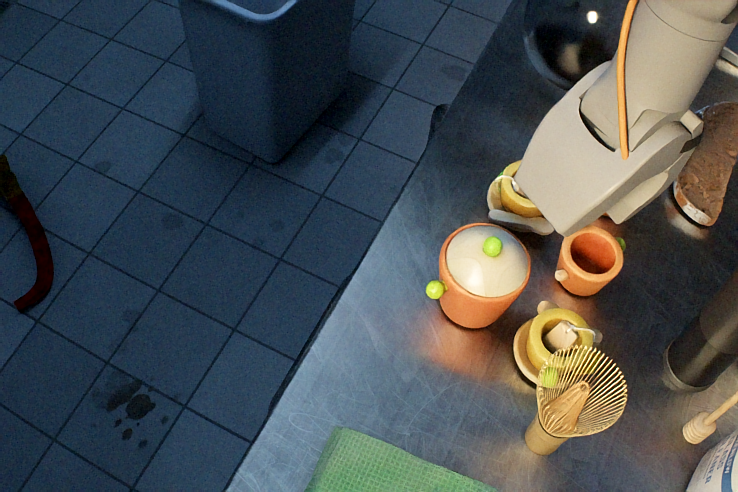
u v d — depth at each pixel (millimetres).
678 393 615
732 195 733
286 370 1583
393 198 1832
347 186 1845
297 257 1732
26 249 1711
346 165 1879
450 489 548
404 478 550
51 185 1813
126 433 1489
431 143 749
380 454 560
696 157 739
